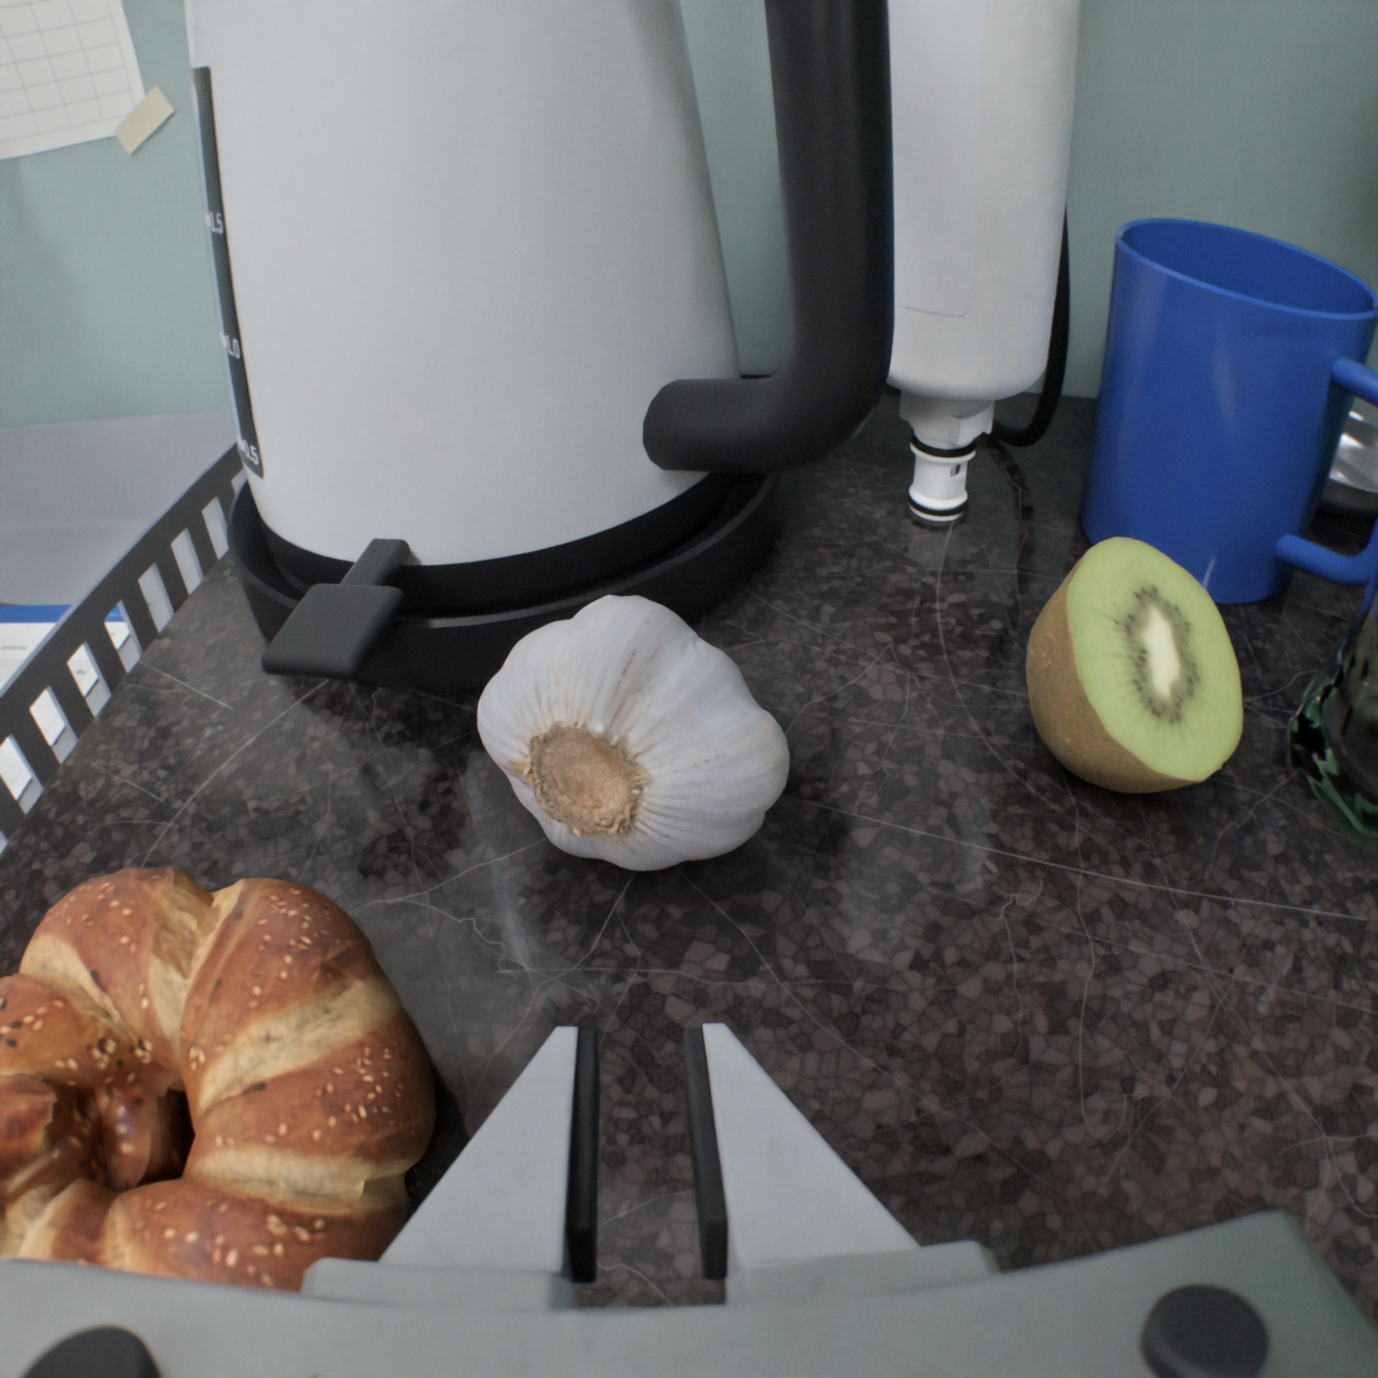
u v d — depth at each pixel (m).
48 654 0.285
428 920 0.200
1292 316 0.204
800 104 0.161
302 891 0.172
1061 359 0.292
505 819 0.220
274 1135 0.131
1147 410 0.246
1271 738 0.227
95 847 0.216
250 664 0.267
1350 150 0.289
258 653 0.270
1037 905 0.196
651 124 0.206
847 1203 0.070
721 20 0.307
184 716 0.251
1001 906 0.196
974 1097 0.165
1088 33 0.286
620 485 0.244
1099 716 0.189
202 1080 0.140
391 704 0.251
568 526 0.243
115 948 0.153
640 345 0.229
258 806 0.225
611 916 0.200
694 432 0.229
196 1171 0.132
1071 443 0.344
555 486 0.234
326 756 0.238
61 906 0.162
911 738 0.234
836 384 0.197
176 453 0.424
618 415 0.234
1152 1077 0.164
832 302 0.185
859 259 0.179
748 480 0.294
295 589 0.264
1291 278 0.255
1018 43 0.191
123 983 0.150
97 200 0.377
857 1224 0.068
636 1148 0.161
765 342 0.395
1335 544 0.293
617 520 0.249
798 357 0.199
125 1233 0.119
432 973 0.190
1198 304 0.216
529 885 0.206
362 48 0.167
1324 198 0.304
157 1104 0.151
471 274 0.200
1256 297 0.268
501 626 0.241
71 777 0.234
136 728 0.248
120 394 0.453
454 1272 0.060
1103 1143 0.155
